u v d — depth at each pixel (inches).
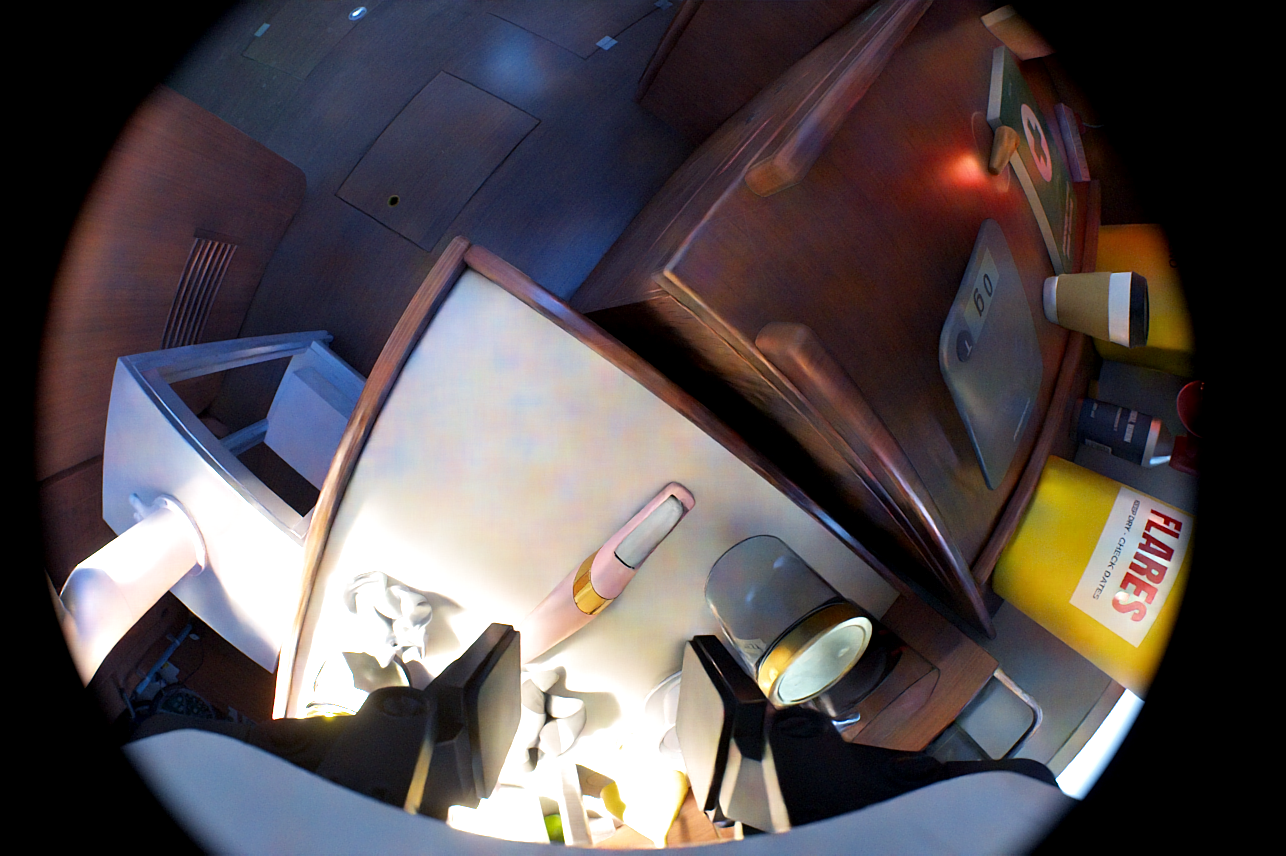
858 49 3.70
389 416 8.08
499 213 35.66
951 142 5.22
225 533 12.12
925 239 5.78
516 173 34.60
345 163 29.17
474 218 35.23
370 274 34.27
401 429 8.23
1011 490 9.53
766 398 7.99
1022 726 8.51
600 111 33.86
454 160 32.57
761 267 5.32
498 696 2.60
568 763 13.01
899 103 4.75
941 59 4.41
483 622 10.12
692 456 9.93
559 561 10.01
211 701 32.23
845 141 4.89
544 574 10.04
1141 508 4.72
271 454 36.37
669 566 10.78
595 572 9.20
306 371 28.88
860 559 12.86
